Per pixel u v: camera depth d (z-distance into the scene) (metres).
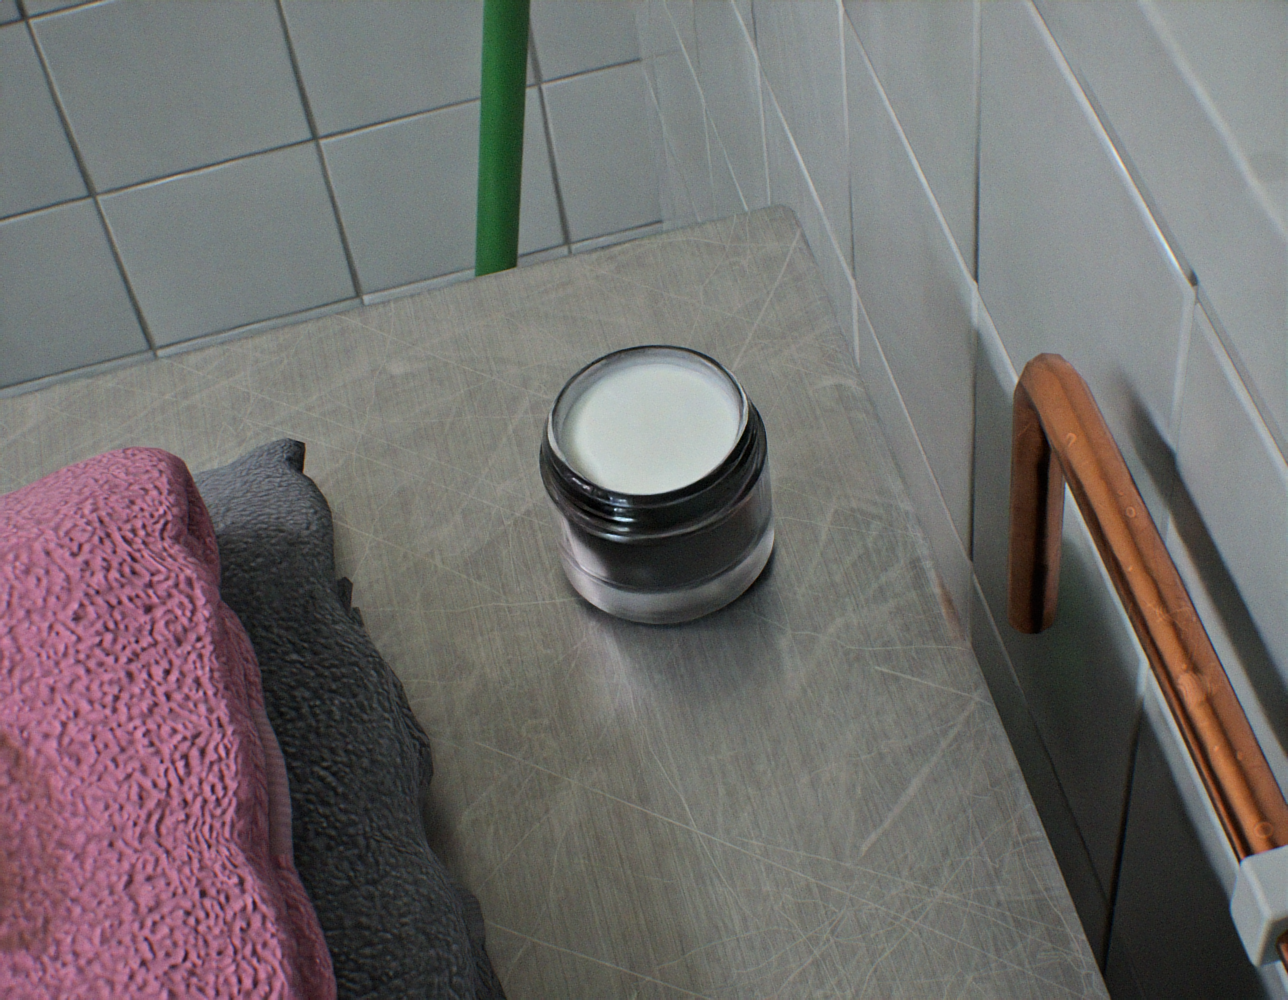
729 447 0.589
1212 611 0.575
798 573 0.620
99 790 0.459
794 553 0.624
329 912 0.509
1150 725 0.661
